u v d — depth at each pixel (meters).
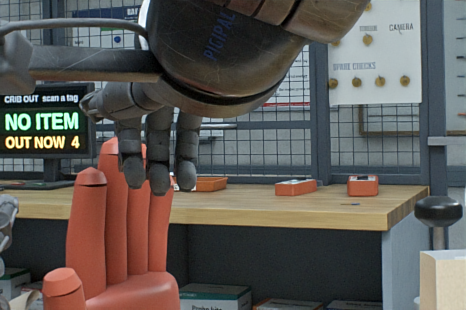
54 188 2.662
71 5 4.854
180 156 0.425
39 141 2.781
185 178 0.411
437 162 2.485
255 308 2.507
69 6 4.859
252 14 0.250
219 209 2.051
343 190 2.419
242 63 0.273
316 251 2.659
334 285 2.637
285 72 0.285
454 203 0.696
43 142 2.774
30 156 2.797
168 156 0.430
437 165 2.485
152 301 0.459
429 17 2.487
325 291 2.649
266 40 0.268
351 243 2.613
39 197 2.419
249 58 0.271
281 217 1.987
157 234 0.502
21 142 2.809
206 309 2.550
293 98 4.321
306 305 2.505
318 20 0.232
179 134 0.430
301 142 4.315
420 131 2.512
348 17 0.228
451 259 0.539
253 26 0.265
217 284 2.660
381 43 2.540
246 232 2.753
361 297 2.604
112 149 0.459
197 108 0.305
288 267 2.697
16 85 0.260
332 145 4.249
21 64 0.258
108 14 4.743
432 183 2.492
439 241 0.706
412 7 2.502
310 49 2.600
